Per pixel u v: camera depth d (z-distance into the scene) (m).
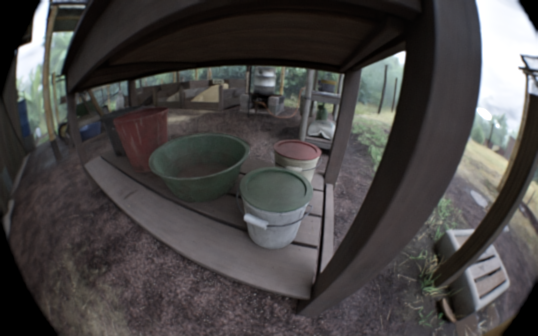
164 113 0.553
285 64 0.520
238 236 0.378
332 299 0.214
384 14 0.108
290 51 0.363
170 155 0.551
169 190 0.491
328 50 0.293
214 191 0.458
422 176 0.091
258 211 0.285
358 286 0.175
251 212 0.306
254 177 0.370
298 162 0.471
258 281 0.274
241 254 0.331
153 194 0.455
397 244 0.124
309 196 0.316
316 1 0.122
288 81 4.597
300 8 0.132
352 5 0.114
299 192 0.335
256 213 0.297
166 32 0.174
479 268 0.194
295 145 0.569
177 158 0.585
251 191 0.324
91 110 1.510
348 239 0.184
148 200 0.424
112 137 0.568
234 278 0.276
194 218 0.406
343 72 0.482
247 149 0.560
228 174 0.457
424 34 0.063
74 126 0.393
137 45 0.192
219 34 0.217
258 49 0.361
